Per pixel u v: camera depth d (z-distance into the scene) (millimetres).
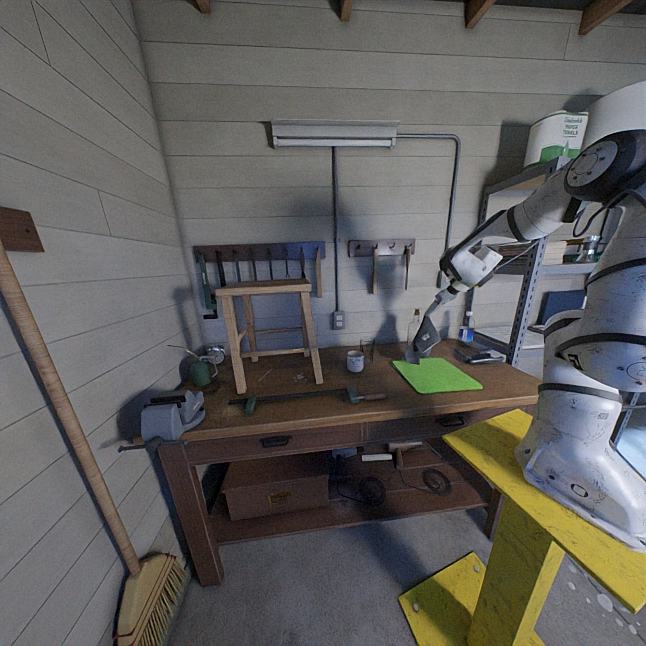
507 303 1377
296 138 996
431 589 900
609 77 1085
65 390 531
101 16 703
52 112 542
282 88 964
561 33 1014
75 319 565
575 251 1326
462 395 799
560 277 1365
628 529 373
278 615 857
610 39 1040
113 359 667
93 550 572
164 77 914
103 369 633
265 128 998
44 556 471
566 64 1050
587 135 985
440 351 1191
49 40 546
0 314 427
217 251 1083
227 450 754
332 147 1046
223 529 986
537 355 1066
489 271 707
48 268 512
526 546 536
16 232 446
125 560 622
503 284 1338
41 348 445
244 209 1080
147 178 870
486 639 685
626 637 775
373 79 989
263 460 1087
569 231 1287
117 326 688
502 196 1170
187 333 1088
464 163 1126
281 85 961
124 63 788
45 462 483
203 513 837
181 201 1044
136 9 851
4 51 458
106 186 681
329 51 946
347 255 1194
